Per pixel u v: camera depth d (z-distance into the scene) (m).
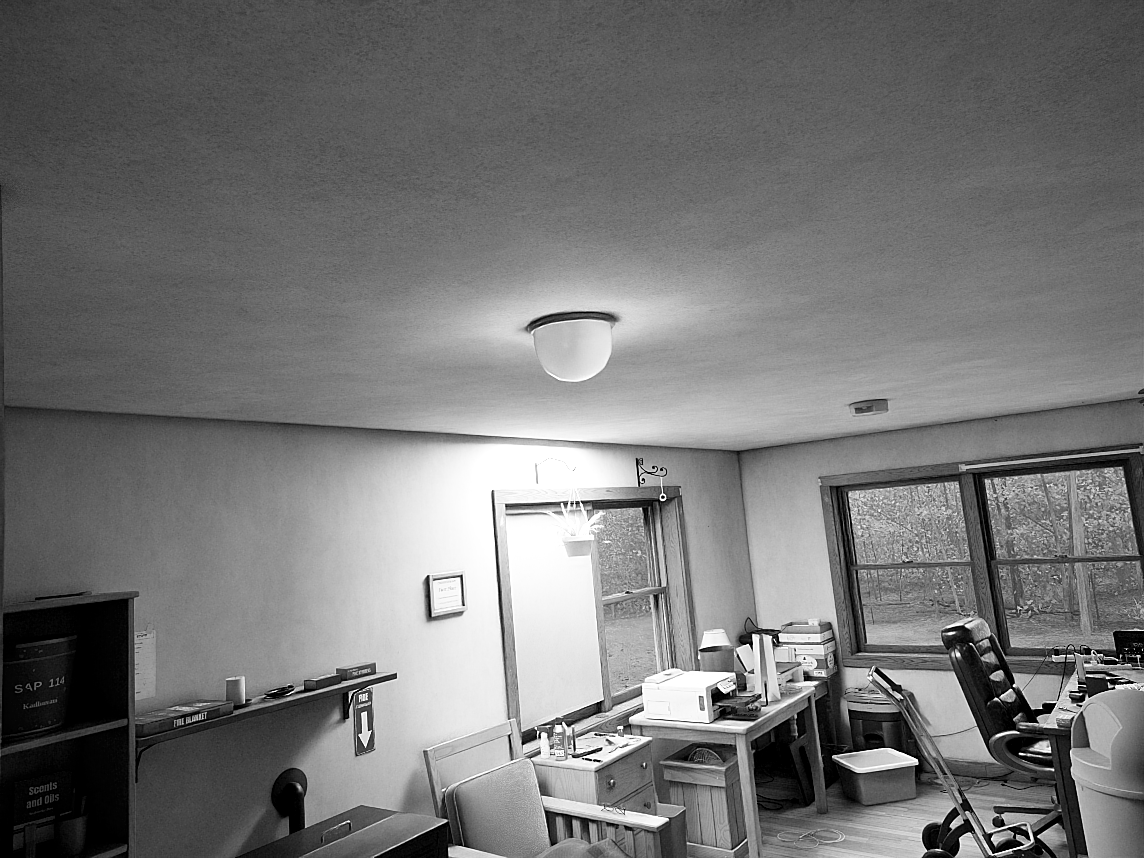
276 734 3.099
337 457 3.497
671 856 4.456
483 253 1.527
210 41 0.845
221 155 1.080
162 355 2.079
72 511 2.645
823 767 5.586
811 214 1.477
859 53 0.970
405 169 1.160
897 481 6.137
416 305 1.825
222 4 0.792
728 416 4.360
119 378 2.292
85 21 0.803
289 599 3.219
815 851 4.619
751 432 5.324
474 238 1.447
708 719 4.563
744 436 5.556
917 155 1.269
